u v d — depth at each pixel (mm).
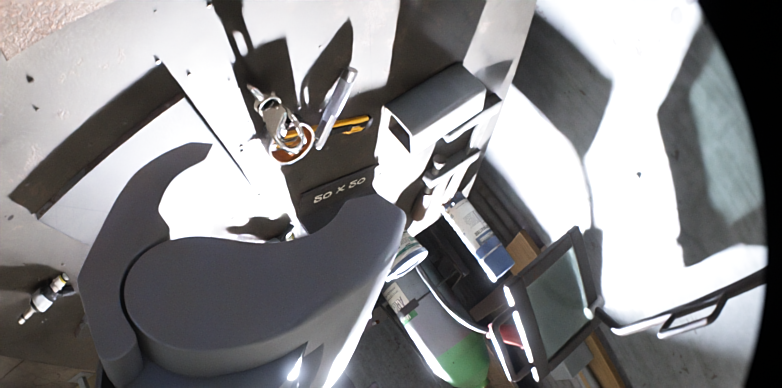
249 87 285
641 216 514
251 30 255
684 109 327
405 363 2510
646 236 521
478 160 767
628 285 625
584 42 439
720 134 282
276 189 453
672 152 386
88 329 438
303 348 117
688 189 383
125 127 262
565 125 594
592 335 839
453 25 362
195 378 103
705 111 291
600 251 675
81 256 344
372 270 129
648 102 386
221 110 307
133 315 98
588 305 613
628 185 514
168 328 98
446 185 781
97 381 104
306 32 283
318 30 287
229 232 472
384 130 474
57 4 150
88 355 515
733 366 362
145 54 223
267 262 122
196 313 103
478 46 419
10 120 192
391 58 363
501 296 1339
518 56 489
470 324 997
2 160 209
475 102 421
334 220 145
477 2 345
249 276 116
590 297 609
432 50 384
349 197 554
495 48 441
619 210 565
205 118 304
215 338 99
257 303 110
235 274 116
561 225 771
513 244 1022
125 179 294
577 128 569
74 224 295
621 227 579
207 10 221
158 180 143
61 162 248
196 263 116
